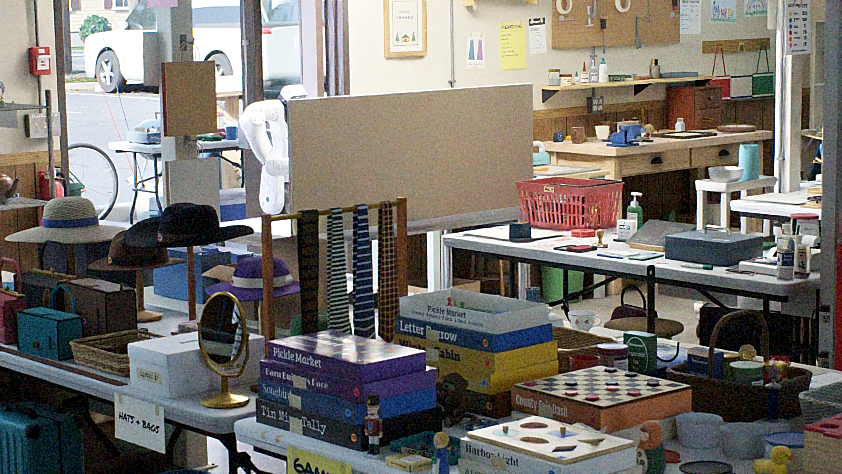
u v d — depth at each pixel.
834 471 3.492
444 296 4.549
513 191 8.154
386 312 4.698
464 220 7.970
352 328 5.240
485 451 3.600
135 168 12.268
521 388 4.035
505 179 8.109
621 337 5.174
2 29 7.779
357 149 7.456
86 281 5.195
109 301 5.011
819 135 11.546
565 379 4.099
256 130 8.183
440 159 7.804
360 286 4.622
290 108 7.180
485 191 8.024
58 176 8.047
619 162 9.873
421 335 4.375
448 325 4.309
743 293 6.215
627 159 9.934
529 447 3.532
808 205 8.069
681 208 11.201
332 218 4.534
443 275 8.724
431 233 8.941
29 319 5.006
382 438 3.940
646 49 10.811
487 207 8.044
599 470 3.501
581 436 3.612
